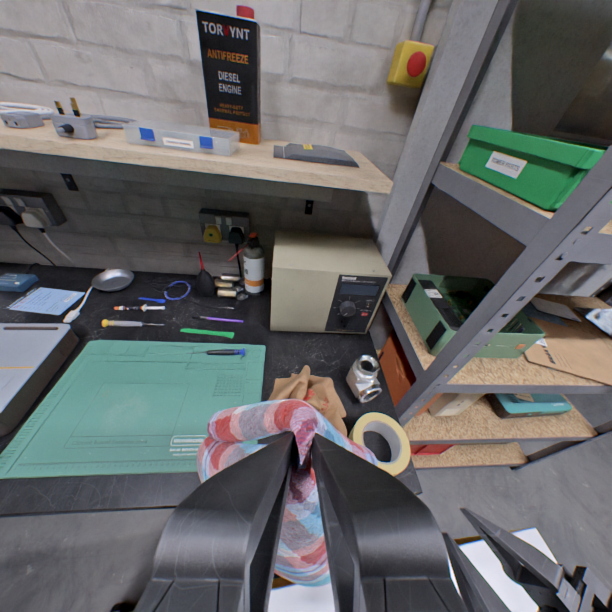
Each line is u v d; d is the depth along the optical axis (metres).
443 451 1.103
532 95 0.560
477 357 0.633
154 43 0.516
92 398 0.524
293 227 0.816
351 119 0.624
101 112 0.587
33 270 0.803
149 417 0.510
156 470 0.444
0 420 0.440
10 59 0.519
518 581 0.242
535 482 1.190
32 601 0.755
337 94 0.590
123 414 0.508
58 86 0.552
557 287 0.988
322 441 0.109
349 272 0.597
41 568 0.805
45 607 0.750
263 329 0.736
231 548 0.051
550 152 0.345
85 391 0.533
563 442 1.037
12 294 0.716
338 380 0.637
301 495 0.124
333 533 0.084
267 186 0.686
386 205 0.736
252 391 0.583
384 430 0.531
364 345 0.739
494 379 0.586
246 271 0.778
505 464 1.141
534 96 0.561
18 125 0.402
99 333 0.653
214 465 0.196
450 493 1.110
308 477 0.119
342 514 0.064
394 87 0.587
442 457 1.129
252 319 0.762
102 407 0.513
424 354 0.618
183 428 0.503
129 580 0.809
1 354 0.518
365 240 0.744
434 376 0.536
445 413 0.875
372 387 0.562
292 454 0.118
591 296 0.953
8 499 0.395
